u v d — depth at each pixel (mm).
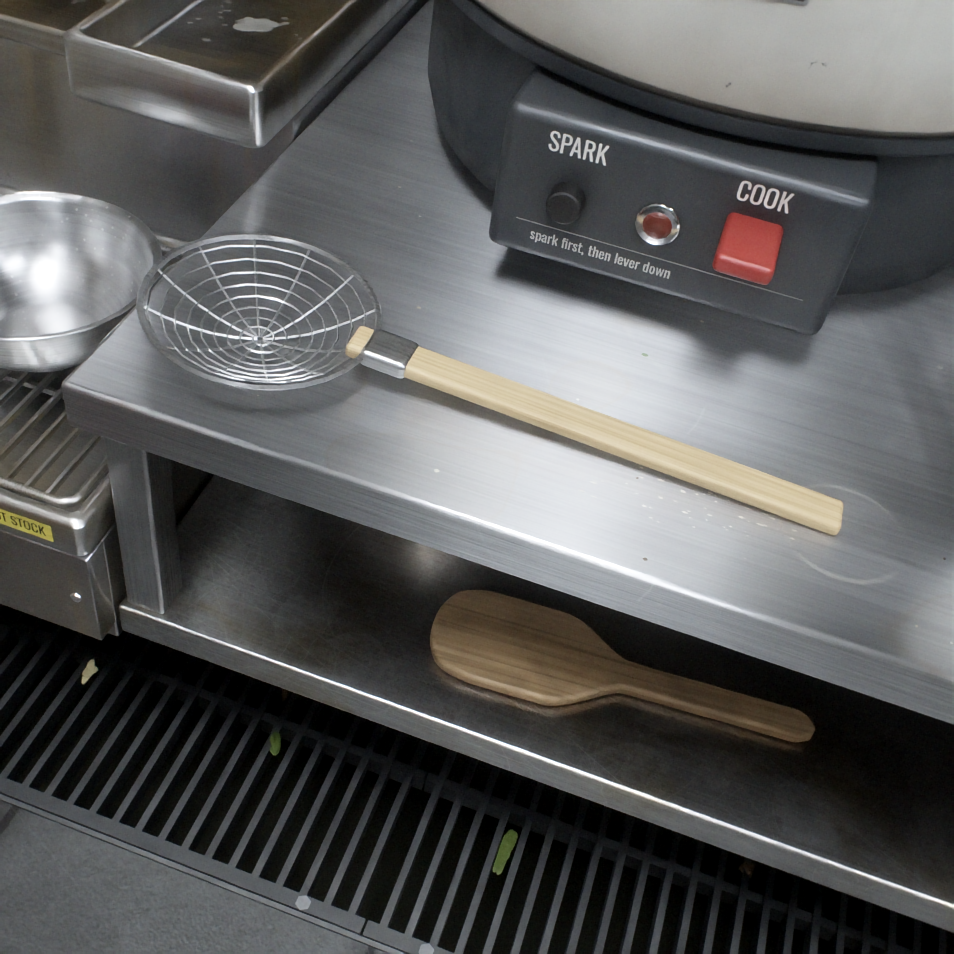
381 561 874
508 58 718
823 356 747
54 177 970
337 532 889
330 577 857
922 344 771
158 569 777
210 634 806
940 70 622
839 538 628
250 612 824
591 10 642
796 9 597
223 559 856
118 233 865
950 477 676
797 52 613
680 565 599
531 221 704
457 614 833
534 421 641
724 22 611
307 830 891
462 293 746
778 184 638
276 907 845
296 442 628
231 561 856
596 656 821
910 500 657
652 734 793
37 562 772
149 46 889
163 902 837
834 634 578
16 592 807
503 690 795
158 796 896
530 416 640
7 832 860
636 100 658
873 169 656
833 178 641
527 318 736
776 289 681
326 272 744
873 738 814
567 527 608
